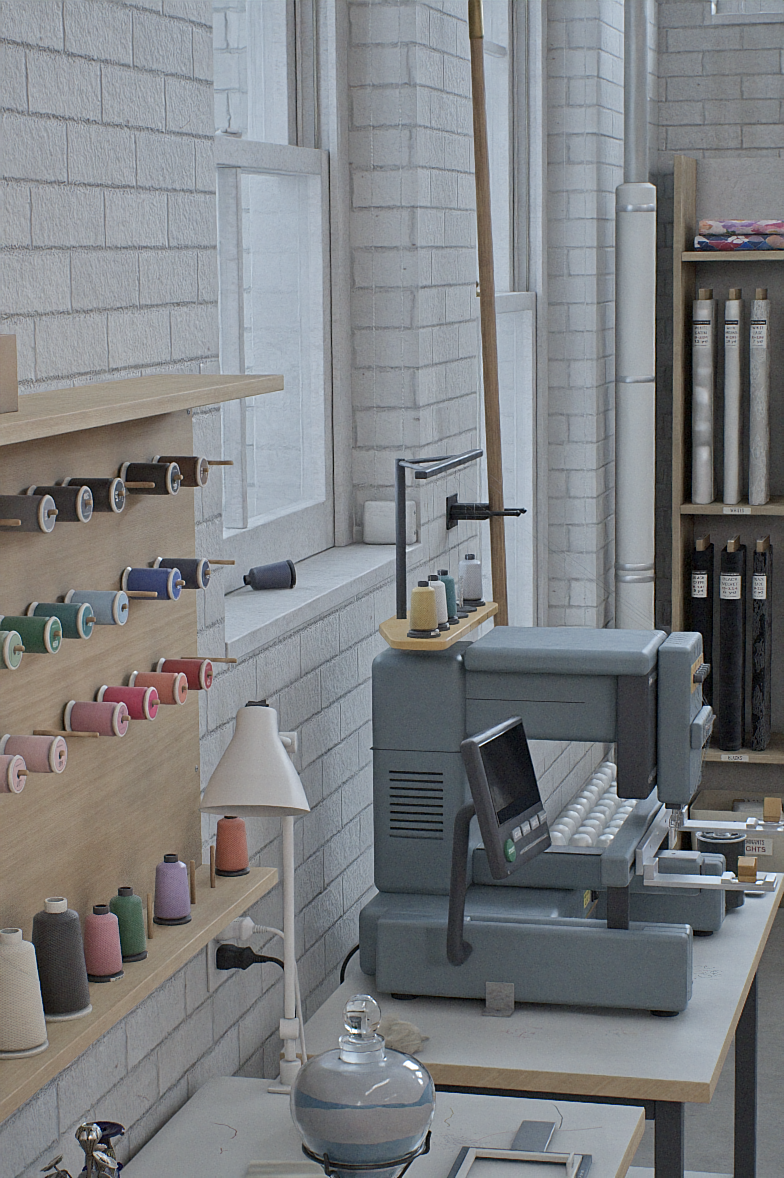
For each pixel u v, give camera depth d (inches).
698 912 147.42
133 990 96.33
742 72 270.41
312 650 140.80
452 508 174.44
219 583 123.75
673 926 133.34
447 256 172.35
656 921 148.13
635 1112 115.90
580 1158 108.92
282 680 135.04
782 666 277.74
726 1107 207.11
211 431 121.94
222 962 123.57
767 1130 201.61
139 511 106.62
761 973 245.29
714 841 152.29
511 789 128.94
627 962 132.17
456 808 139.87
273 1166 108.90
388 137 163.20
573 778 228.80
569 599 239.77
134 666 106.46
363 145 163.69
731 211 272.22
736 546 268.75
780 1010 233.32
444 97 170.29
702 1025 131.28
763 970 246.30
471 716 139.75
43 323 100.35
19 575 93.75
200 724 121.32
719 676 268.76
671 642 139.25
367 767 153.74
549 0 232.34
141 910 100.44
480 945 134.07
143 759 107.86
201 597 121.02
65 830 99.00
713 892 147.03
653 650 137.22
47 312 100.74
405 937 135.07
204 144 119.85
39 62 99.30
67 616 93.84
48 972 92.35
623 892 132.96
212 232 121.37
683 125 272.76
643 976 132.06
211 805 104.50
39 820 96.28
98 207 106.11
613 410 247.09
